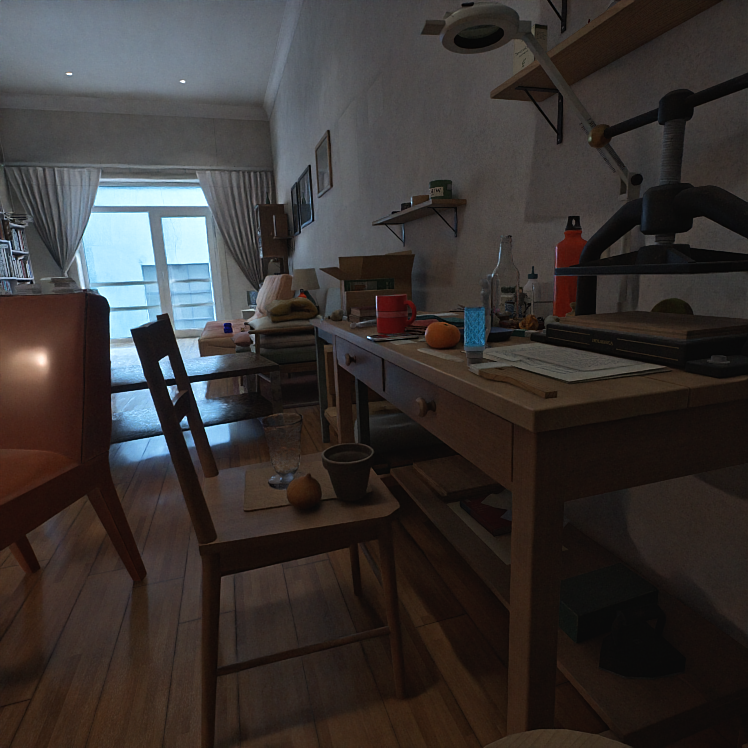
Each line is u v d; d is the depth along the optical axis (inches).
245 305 307.75
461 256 76.18
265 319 141.21
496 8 34.50
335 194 151.16
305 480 37.93
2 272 189.86
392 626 39.83
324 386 102.35
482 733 37.91
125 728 39.66
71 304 50.04
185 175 282.60
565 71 46.04
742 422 26.55
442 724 38.81
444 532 52.52
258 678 44.04
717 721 31.60
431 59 79.14
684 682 32.39
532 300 53.74
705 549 40.43
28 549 60.59
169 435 32.07
